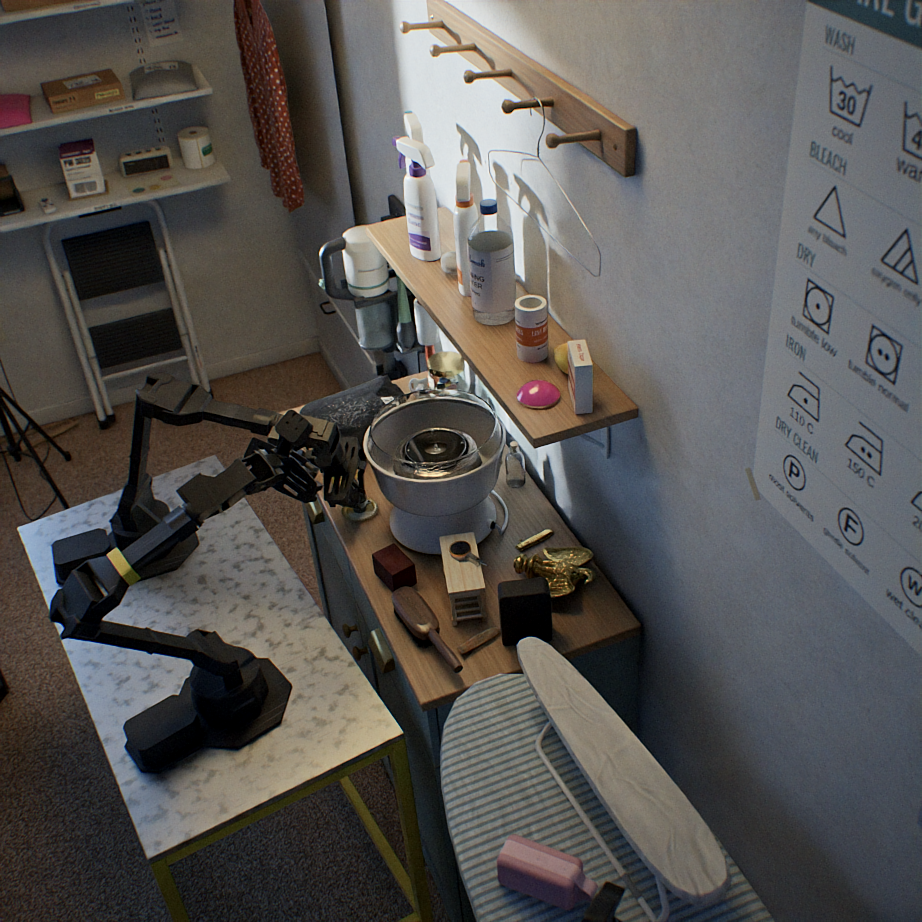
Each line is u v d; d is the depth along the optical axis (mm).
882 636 1330
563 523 2228
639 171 1569
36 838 2699
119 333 3927
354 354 3806
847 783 1503
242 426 2133
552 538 2195
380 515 2286
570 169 1780
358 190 3114
